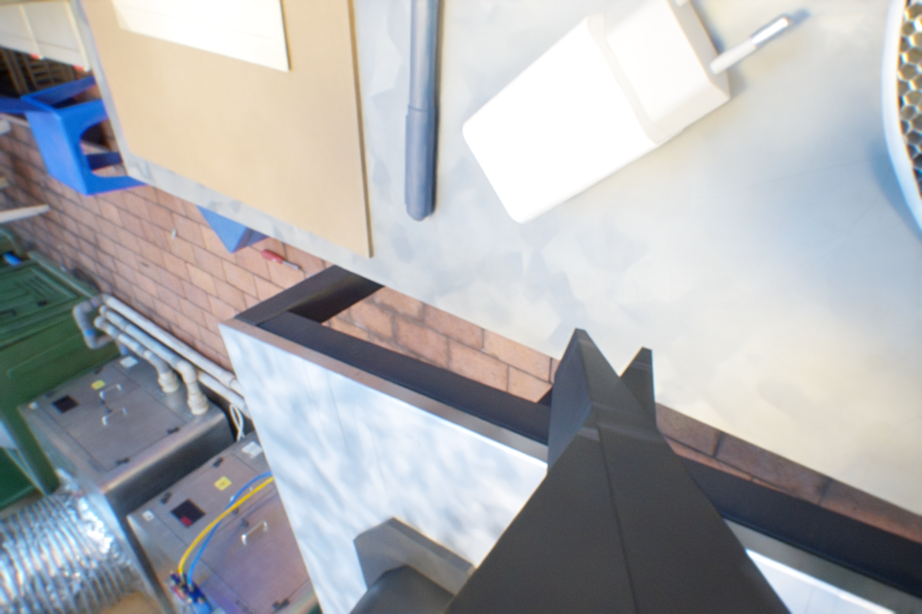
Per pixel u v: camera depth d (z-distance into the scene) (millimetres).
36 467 3490
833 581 262
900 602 251
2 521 3000
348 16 224
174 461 2875
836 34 139
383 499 494
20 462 3796
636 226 193
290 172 293
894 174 144
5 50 2164
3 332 3194
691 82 144
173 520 2426
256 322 537
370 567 557
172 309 2896
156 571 2683
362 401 441
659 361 212
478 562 443
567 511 53
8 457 4120
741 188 168
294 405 519
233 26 266
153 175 395
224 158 324
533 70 162
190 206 2280
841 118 146
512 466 362
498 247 234
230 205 350
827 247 161
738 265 178
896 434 172
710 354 198
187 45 298
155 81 333
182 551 2308
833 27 139
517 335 250
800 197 159
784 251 168
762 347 185
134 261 2919
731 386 198
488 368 1621
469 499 410
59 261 3732
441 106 220
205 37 283
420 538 475
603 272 209
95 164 2384
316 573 696
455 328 1631
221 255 2306
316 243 312
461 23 199
